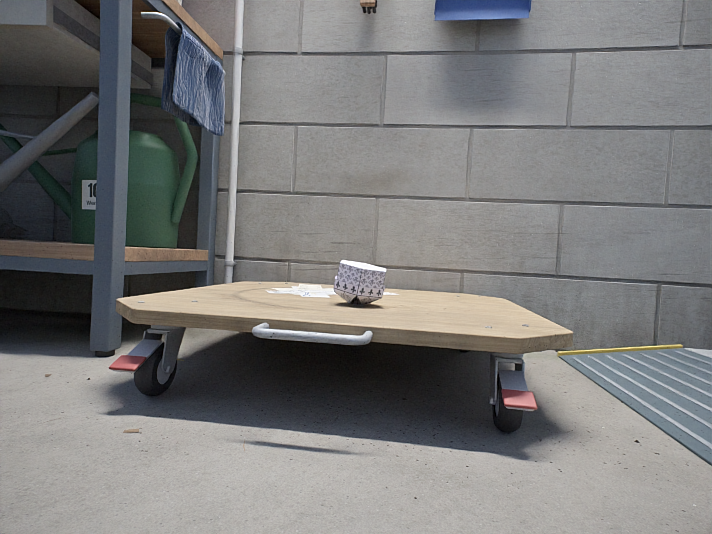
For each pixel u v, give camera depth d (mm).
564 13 1229
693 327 1201
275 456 517
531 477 504
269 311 679
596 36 1220
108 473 465
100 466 478
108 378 779
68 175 1433
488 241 1265
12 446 517
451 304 936
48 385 730
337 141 1317
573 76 1232
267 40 1340
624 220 1218
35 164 1267
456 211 1276
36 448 514
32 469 468
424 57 1280
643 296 1215
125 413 625
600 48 1221
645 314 1216
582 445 603
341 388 786
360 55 1307
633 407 768
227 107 1360
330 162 1321
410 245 1295
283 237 1344
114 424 587
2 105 1457
